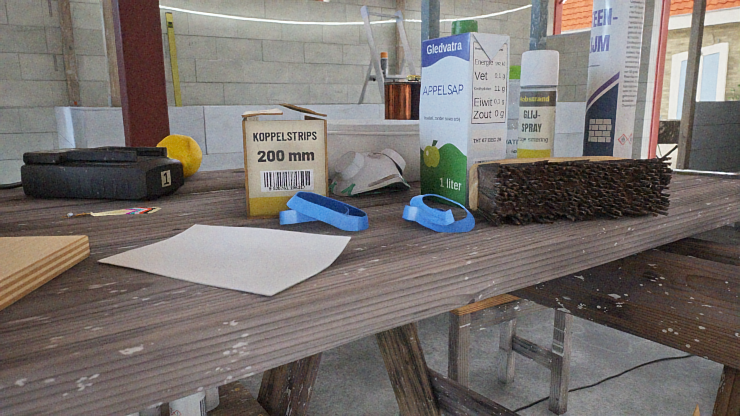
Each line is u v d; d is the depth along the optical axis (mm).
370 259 416
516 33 6722
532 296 681
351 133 802
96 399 266
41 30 4040
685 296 552
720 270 533
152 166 671
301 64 5223
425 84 643
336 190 714
